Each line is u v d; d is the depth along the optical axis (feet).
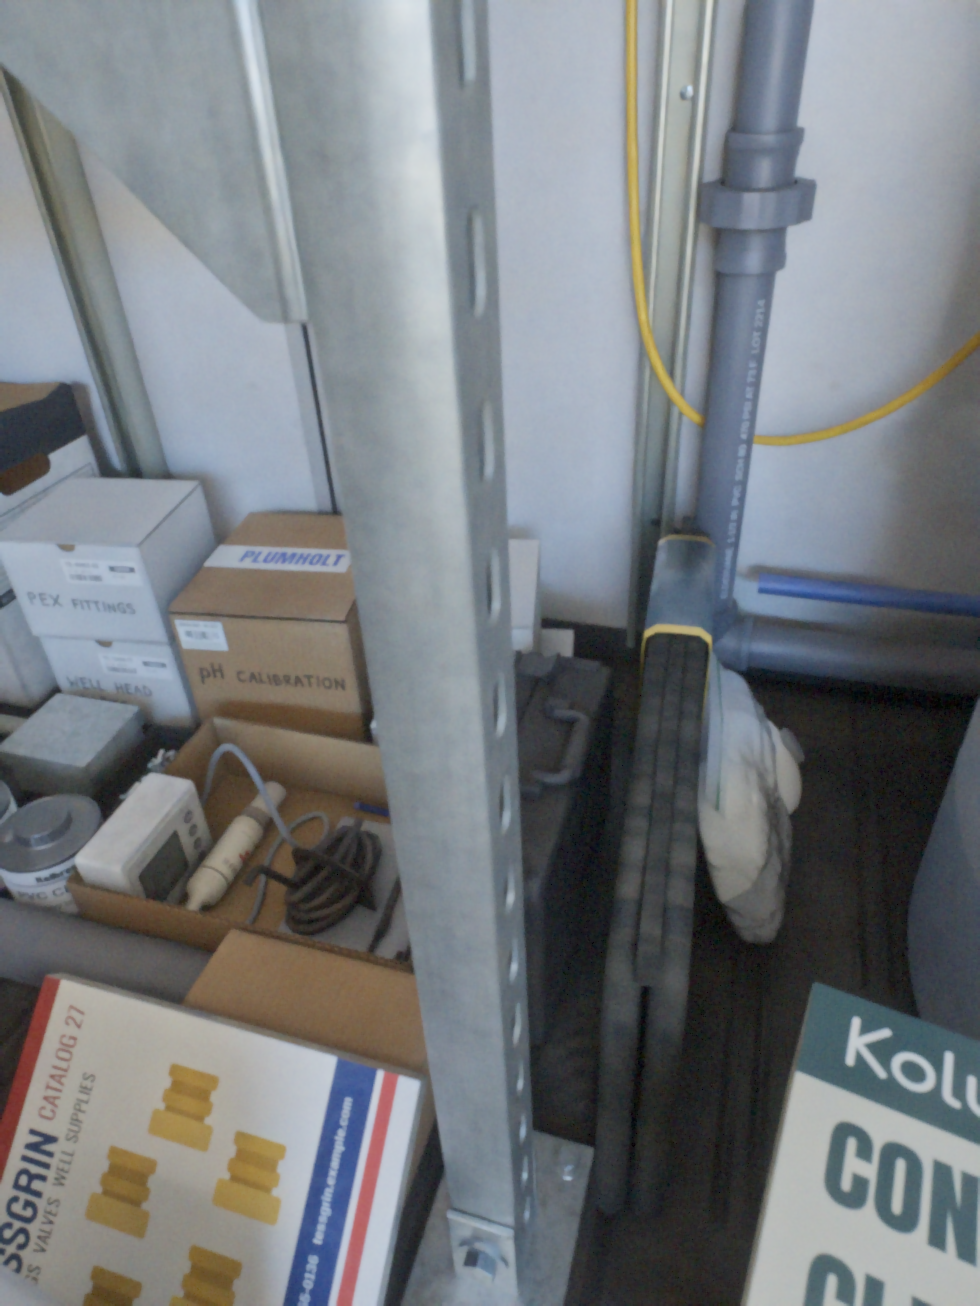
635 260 2.677
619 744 3.260
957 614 2.900
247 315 3.341
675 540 2.667
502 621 1.017
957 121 2.392
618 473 3.245
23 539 3.053
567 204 2.789
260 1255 1.732
